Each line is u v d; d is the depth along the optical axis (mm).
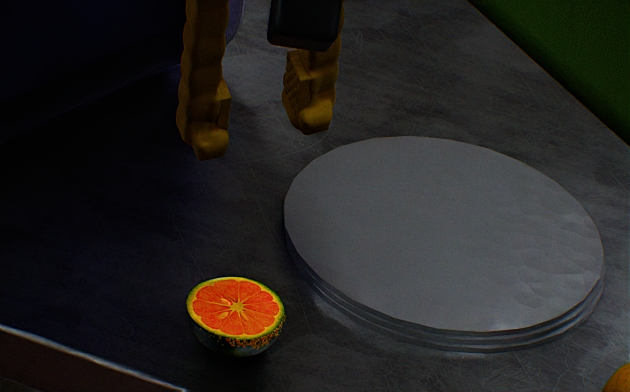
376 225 1095
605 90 361
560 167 1198
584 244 1108
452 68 1285
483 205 1128
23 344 992
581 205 1143
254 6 1320
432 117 1228
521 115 1245
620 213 1163
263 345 976
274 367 993
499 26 431
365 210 1107
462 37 1324
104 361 980
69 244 1059
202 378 978
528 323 1036
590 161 1209
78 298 1019
